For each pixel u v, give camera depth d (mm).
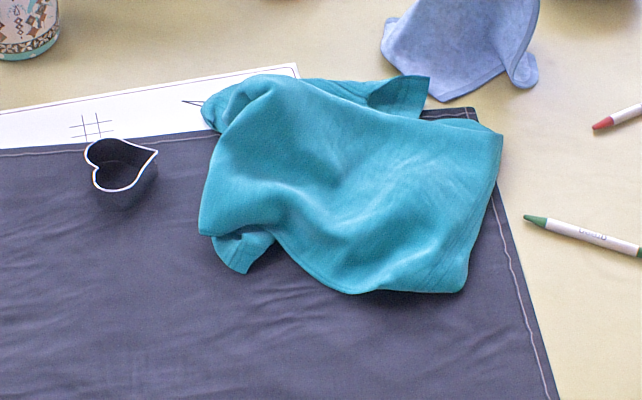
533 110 1078
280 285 958
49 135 1049
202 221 967
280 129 986
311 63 1107
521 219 1004
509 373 913
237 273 964
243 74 1097
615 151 1051
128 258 970
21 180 1016
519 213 1008
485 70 1104
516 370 915
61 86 1085
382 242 967
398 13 1150
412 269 946
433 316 943
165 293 951
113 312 939
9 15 1059
